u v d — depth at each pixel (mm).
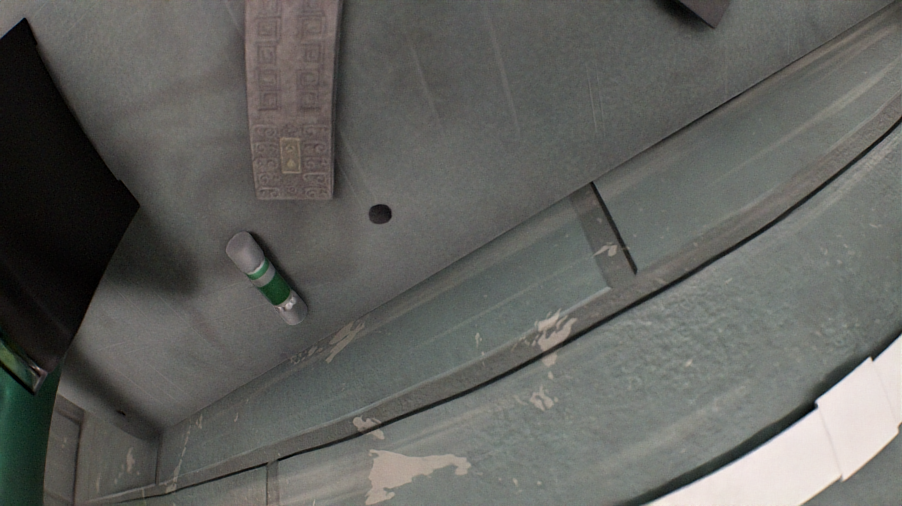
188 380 261
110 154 140
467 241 207
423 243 204
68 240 111
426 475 163
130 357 236
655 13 136
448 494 153
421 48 140
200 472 256
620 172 188
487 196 190
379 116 156
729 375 118
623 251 167
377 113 155
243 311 219
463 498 149
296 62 126
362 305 228
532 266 190
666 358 135
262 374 267
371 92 149
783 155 140
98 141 134
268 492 207
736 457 103
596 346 153
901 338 76
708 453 109
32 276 90
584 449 135
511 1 131
